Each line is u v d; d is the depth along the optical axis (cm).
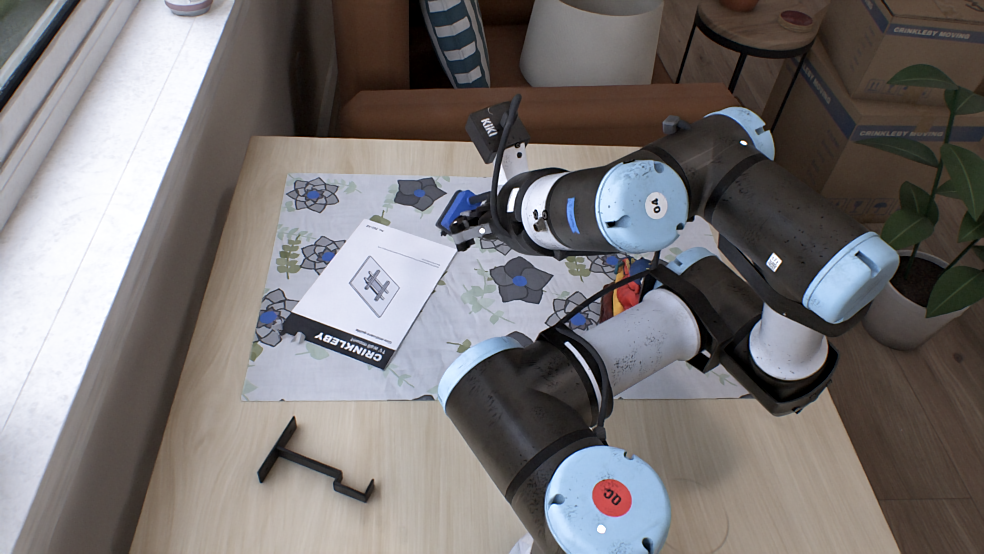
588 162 111.6
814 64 213.9
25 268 68.8
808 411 82.6
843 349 187.6
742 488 75.2
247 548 67.0
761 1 208.1
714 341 67.5
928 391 180.2
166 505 69.2
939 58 188.2
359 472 73.1
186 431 74.7
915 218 167.7
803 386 62.3
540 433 55.5
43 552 60.6
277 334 83.4
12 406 58.7
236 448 73.9
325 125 228.1
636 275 69.2
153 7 104.4
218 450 73.5
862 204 217.0
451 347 84.8
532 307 90.1
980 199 145.4
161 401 91.9
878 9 187.4
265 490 71.0
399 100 143.6
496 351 60.4
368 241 95.4
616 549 48.7
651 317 65.6
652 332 64.7
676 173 48.0
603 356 62.5
